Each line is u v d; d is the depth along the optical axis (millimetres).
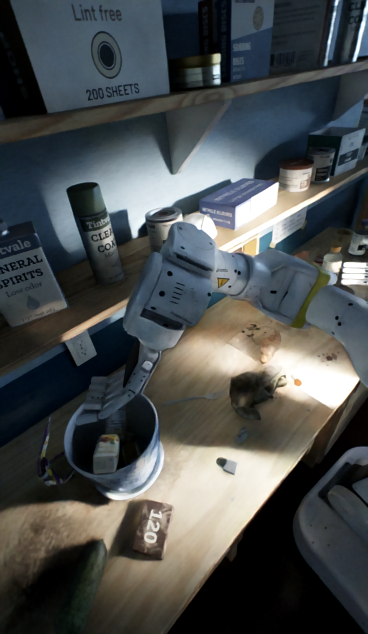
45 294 561
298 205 911
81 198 534
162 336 420
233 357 1013
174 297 390
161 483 722
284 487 1479
